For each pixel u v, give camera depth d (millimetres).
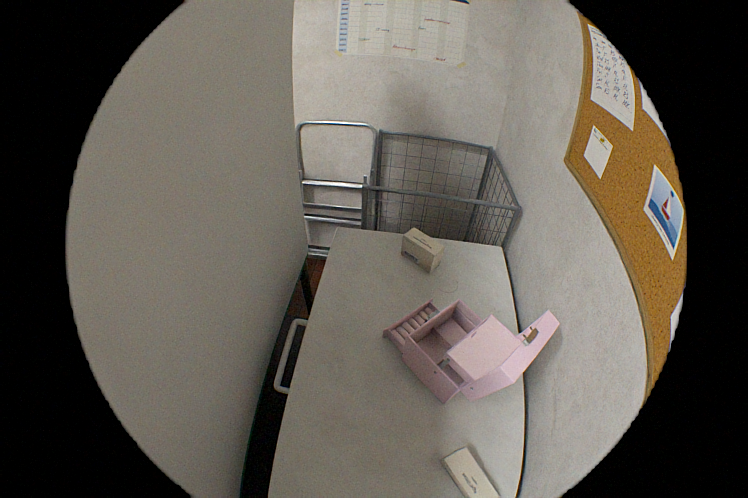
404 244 959
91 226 166
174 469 215
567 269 662
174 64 240
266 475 853
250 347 676
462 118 1311
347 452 534
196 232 425
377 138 1456
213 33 290
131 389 213
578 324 558
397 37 1055
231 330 574
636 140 314
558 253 724
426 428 586
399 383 677
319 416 599
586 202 581
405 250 971
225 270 540
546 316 478
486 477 463
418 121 1361
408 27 1008
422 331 676
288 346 752
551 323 469
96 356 143
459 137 1387
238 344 607
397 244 1031
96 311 172
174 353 356
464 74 1143
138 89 186
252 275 674
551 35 578
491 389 449
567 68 562
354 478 481
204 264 460
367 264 959
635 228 358
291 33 578
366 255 987
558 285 701
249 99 506
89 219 160
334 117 1394
